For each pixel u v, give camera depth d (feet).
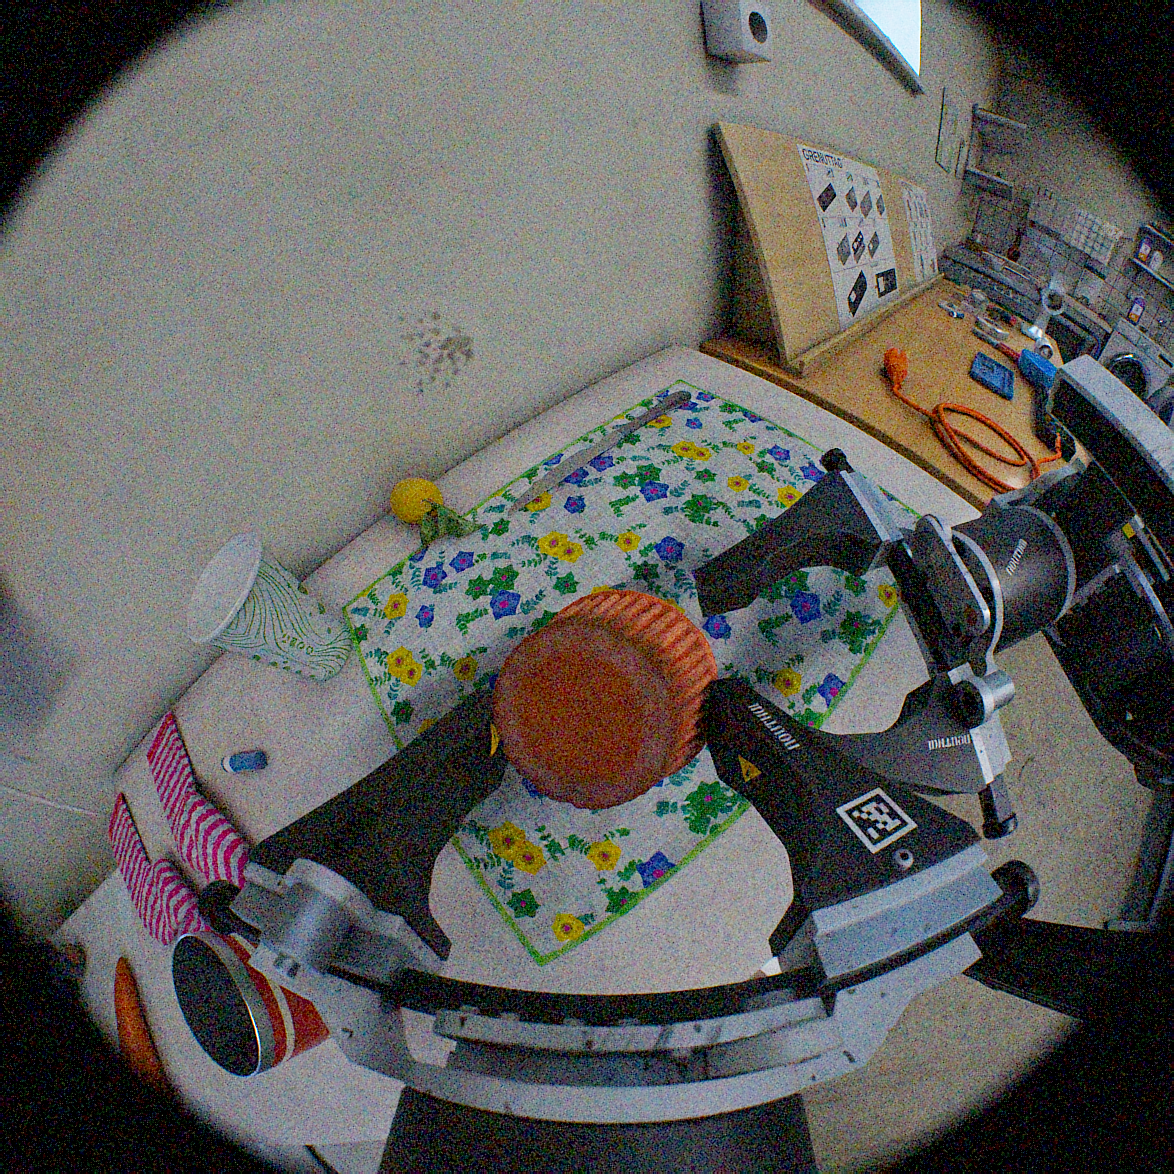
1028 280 3.142
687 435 1.075
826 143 1.017
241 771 0.675
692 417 1.121
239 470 0.709
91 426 0.358
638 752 0.298
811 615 0.718
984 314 1.675
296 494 0.864
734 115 0.758
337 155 0.408
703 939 0.426
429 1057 0.300
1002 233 4.015
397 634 0.846
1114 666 0.226
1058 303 1.231
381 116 0.390
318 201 0.459
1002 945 0.300
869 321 1.470
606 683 0.316
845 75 0.678
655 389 1.241
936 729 0.261
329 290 0.615
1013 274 3.188
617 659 0.316
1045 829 1.568
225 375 0.561
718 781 0.580
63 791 0.451
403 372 0.875
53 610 0.393
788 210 1.019
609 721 0.311
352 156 0.428
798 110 0.811
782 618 0.727
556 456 1.103
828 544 0.446
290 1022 0.179
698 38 0.465
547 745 0.328
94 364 0.305
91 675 0.536
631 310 1.206
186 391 0.510
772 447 1.003
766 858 0.488
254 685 0.819
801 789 0.226
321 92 0.277
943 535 0.328
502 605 0.848
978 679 0.242
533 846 0.560
